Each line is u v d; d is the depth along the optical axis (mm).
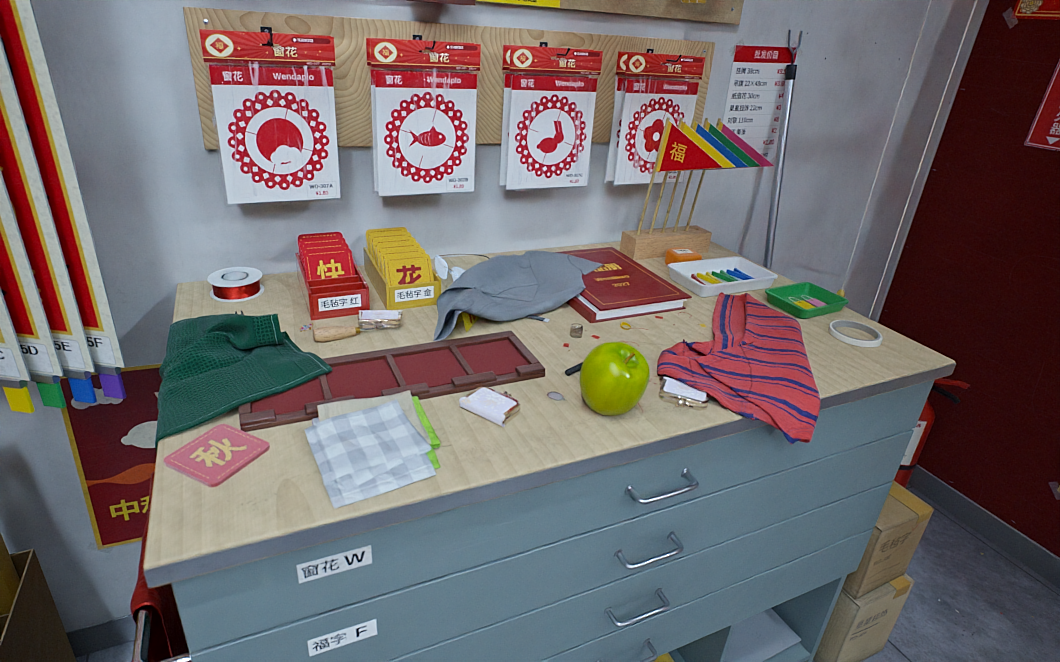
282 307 1072
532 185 1276
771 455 960
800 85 1571
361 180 1204
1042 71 1627
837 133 1698
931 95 1795
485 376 883
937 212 1915
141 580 799
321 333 957
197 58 995
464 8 1150
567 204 1426
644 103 1307
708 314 1168
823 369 1002
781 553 1111
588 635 955
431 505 684
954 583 1736
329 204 1197
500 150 1301
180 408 776
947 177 1874
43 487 1189
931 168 1914
